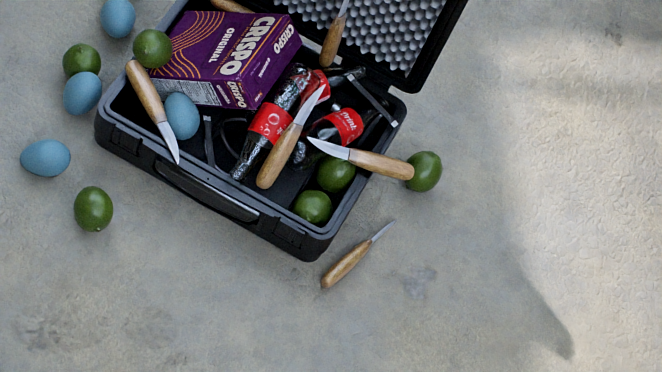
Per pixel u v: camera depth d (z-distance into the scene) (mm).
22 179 2513
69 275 2447
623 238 2737
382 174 2564
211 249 2531
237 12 2608
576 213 2740
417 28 2545
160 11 2747
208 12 2637
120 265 2478
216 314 2475
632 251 2727
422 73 2601
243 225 2552
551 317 2619
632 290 2686
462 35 2882
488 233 2674
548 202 2737
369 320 2534
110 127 2507
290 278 2539
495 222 2689
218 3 2632
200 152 2552
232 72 2484
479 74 2845
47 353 2372
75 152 2562
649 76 2942
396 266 2598
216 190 2489
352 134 2570
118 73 2660
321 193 2542
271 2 2651
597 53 2939
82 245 2479
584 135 2832
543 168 2772
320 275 2555
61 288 2433
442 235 2650
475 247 2654
